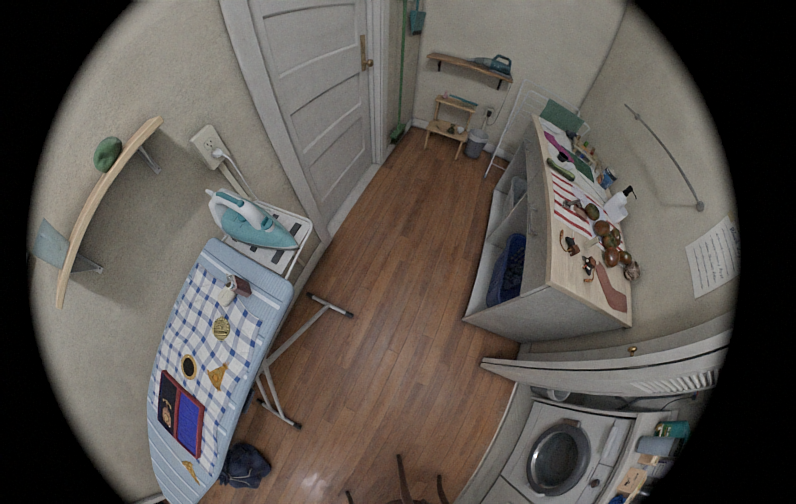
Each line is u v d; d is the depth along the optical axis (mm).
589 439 375
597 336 553
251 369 343
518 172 1358
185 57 173
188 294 399
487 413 968
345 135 1208
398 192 1652
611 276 460
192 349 342
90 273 135
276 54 460
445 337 1191
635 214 464
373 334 1201
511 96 1294
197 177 407
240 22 212
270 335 381
